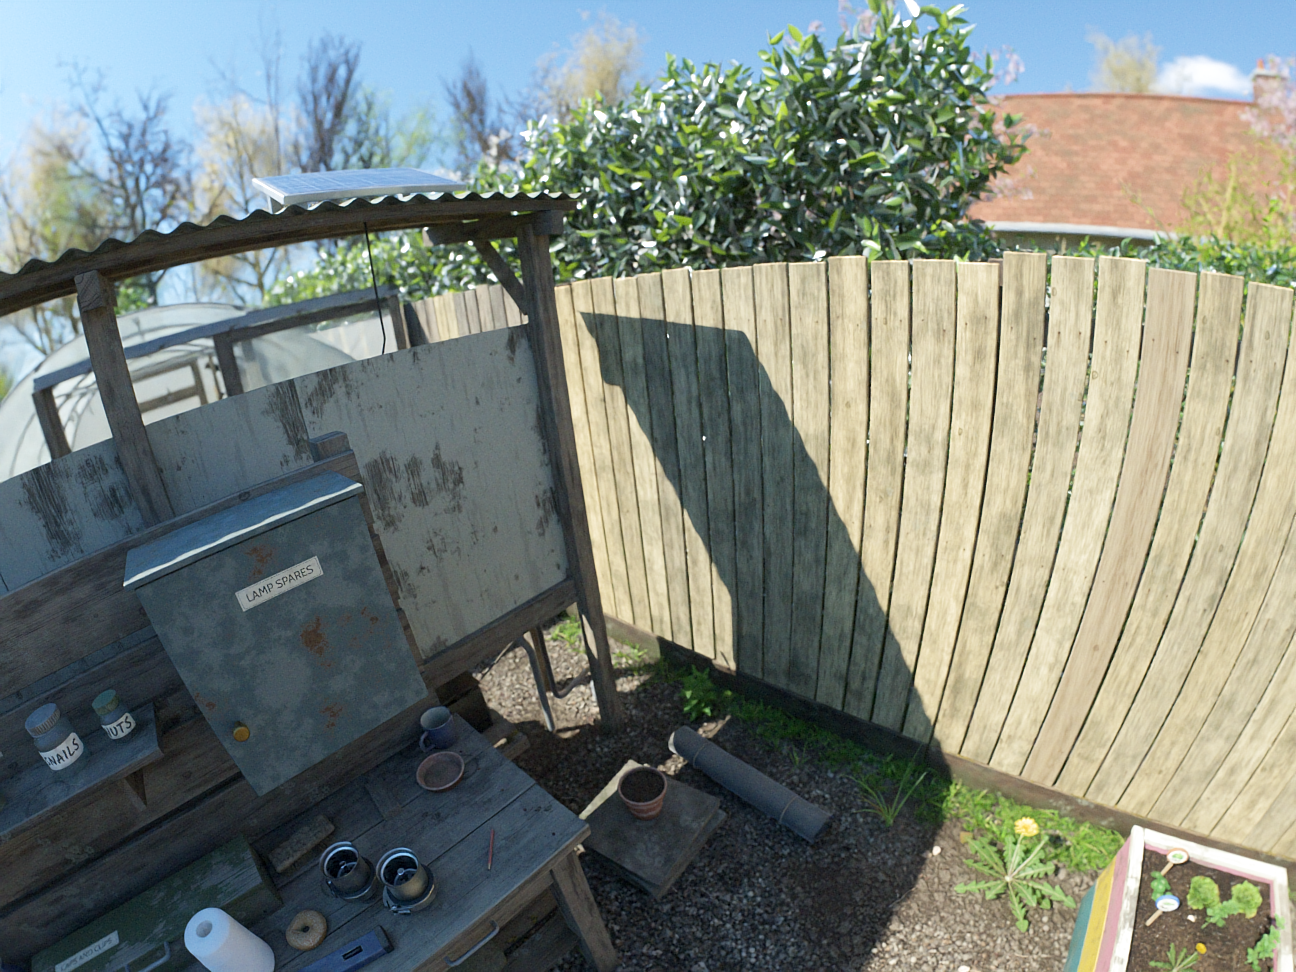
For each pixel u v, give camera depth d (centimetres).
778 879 156.3
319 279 573.8
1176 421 97.4
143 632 92.9
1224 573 97.6
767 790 178.4
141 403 516.1
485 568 167.9
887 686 185.2
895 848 158.9
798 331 159.5
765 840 170.4
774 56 155.6
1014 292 114.4
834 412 162.1
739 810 183.6
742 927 141.8
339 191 107.8
